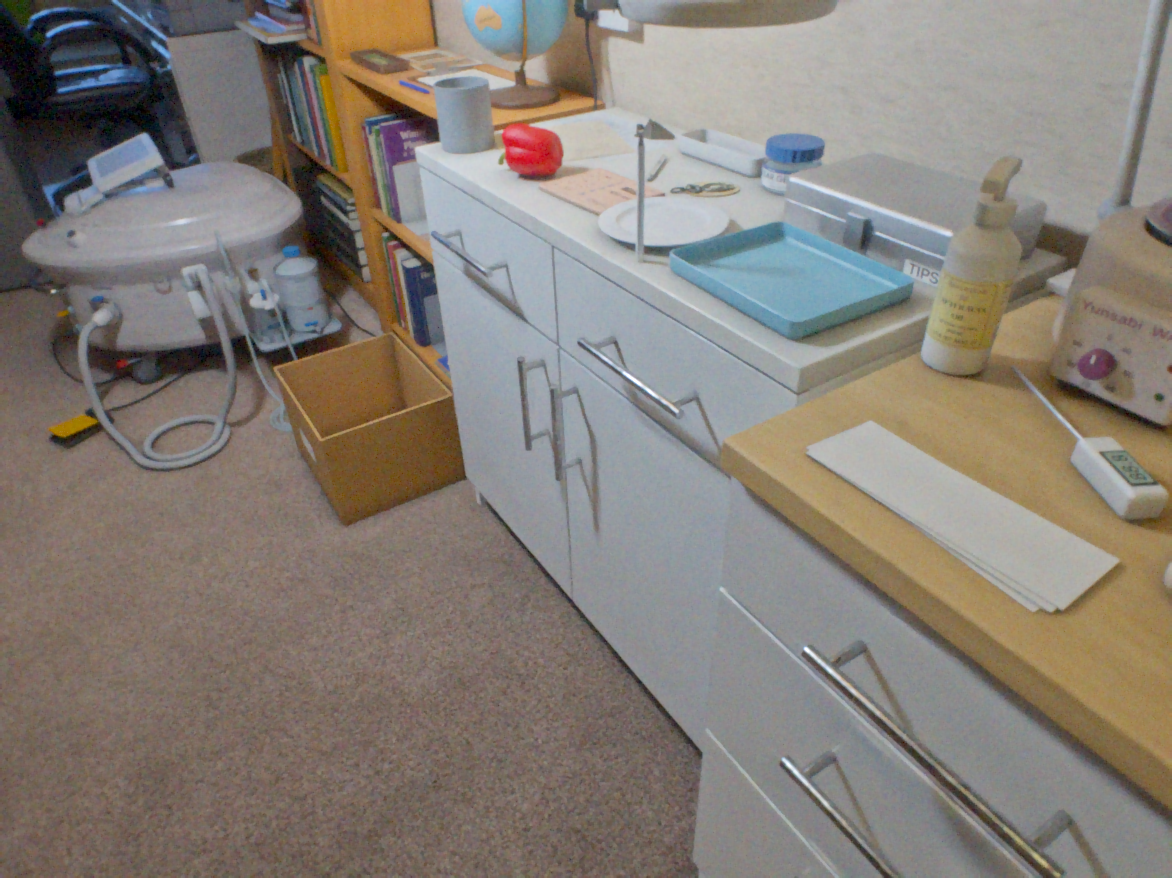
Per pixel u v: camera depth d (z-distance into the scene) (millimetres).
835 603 609
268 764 1304
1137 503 536
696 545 1001
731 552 711
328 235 2770
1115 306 612
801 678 685
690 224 991
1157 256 606
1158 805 431
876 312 807
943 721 552
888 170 972
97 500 1877
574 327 1079
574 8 1461
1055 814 487
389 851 1181
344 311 2504
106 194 2127
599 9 670
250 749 1327
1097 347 633
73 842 1209
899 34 1003
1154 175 818
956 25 938
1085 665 453
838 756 678
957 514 554
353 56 1941
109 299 2082
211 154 3081
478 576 1633
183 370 2360
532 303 1166
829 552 594
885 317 798
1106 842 469
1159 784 412
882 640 577
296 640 1513
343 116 2093
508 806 1232
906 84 1018
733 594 733
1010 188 950
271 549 1720
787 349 753
